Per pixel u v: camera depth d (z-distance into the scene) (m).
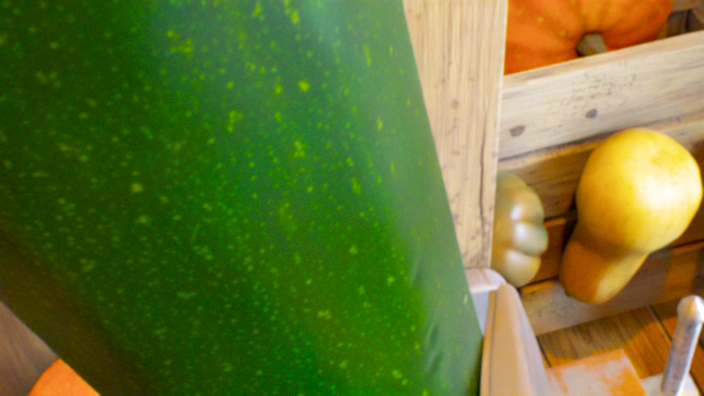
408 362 0.125
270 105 0.091
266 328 0.109
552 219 1.150
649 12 1.272
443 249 0.126
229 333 0.108
